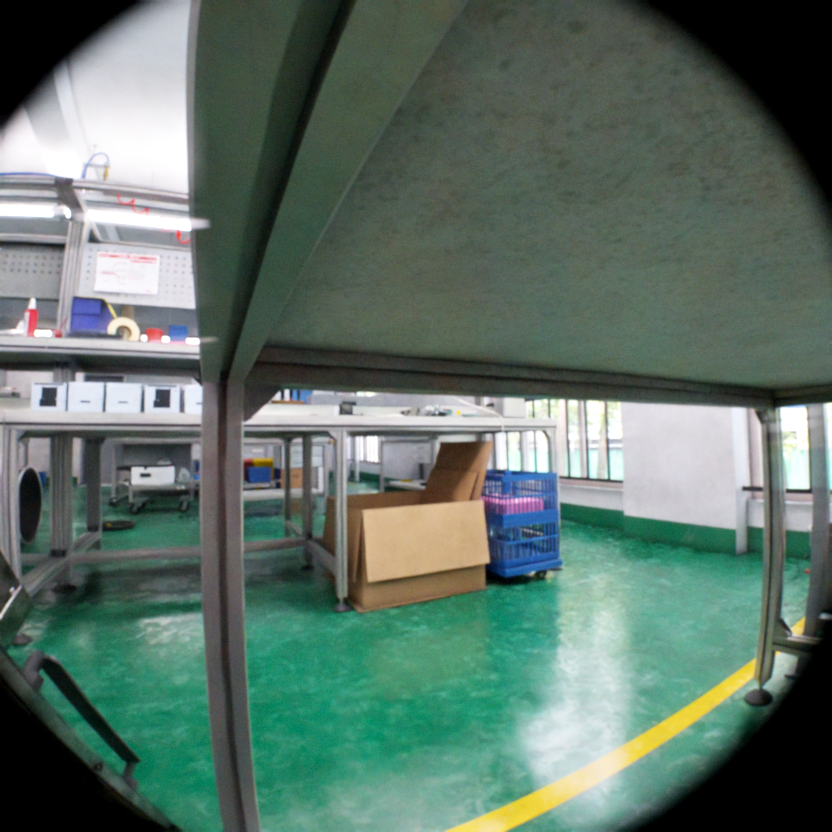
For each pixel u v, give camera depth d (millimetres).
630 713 921
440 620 1571
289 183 101
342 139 86
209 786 715
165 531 3266
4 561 852
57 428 1327
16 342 1579
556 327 380
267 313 202
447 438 4248
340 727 935
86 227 1930
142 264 2021
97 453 2431
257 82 69
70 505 1849
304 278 260
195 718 942
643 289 281
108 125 3025
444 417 1955
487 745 857
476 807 677
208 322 214
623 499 3035
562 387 597
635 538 2755
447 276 261
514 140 139
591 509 3299
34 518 2813
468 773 771
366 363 477
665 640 1281
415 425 1886
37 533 2761
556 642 1343
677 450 2518
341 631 1486
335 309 321
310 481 2290
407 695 1072
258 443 3898
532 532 2237
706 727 809
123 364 2147
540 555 2008
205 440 401
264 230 145
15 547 1239
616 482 3026
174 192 1840
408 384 496
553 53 102
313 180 100
